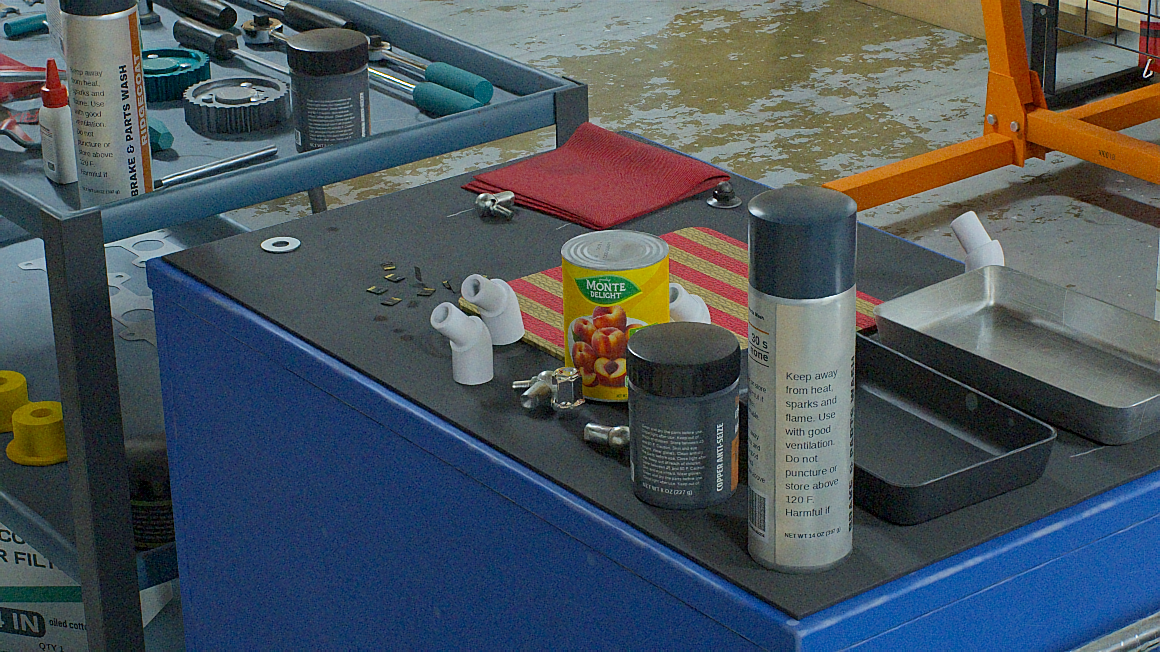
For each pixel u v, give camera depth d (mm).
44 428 2655
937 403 1859
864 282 2105
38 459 2662
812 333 1602
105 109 2296
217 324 2126
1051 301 2003
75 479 2371
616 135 2387
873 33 5730
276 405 2084
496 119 2508
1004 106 4773
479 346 1933
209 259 2189
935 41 5665
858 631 1638
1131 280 4413
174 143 2523
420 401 1920
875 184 4598
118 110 2299
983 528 1716
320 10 2829
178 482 2267
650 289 1877
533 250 2188
